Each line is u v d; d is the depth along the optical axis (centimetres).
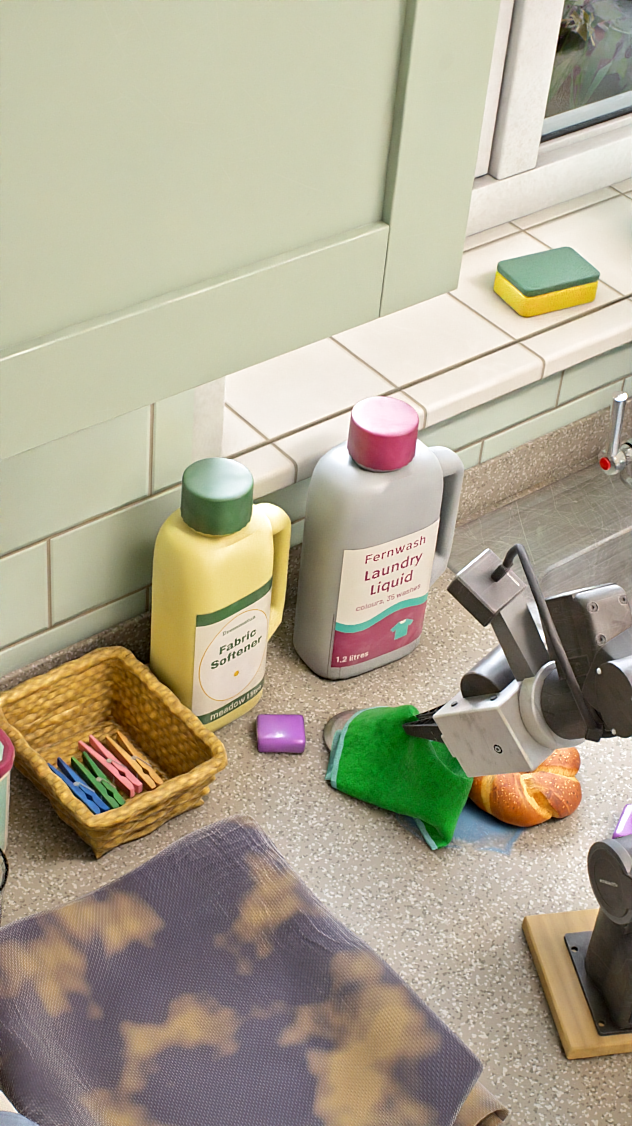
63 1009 136.0
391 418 155.5
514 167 191.8
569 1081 138.6
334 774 158.6
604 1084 138.7
